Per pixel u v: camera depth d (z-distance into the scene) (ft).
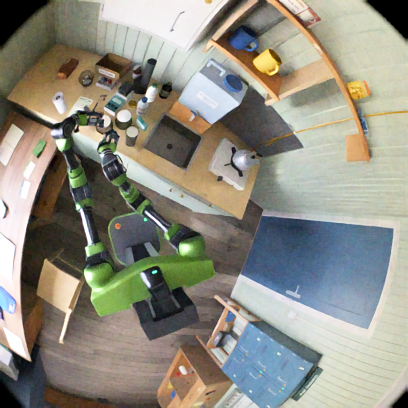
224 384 4.464
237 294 7.552
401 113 0.803
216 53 1.781
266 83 1.584
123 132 2.539
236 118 3.205
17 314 1.511
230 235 7.519
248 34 1.048
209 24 1.036
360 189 3.127
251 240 8.231
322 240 5.197
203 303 7.041
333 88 1.456
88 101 2.078
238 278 7.931
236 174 3.566
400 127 1.007
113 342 4.931
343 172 3.042
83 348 4.166
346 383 1.687
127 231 4.550
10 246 1.647
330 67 0.875
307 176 4.088
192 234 2.478
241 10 0.675
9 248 1.625
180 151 3.533
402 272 2.102
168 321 1.638
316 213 5.812
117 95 2.251
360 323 2.677
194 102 2.446
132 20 0.889
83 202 2.097
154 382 5.809
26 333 1.709
